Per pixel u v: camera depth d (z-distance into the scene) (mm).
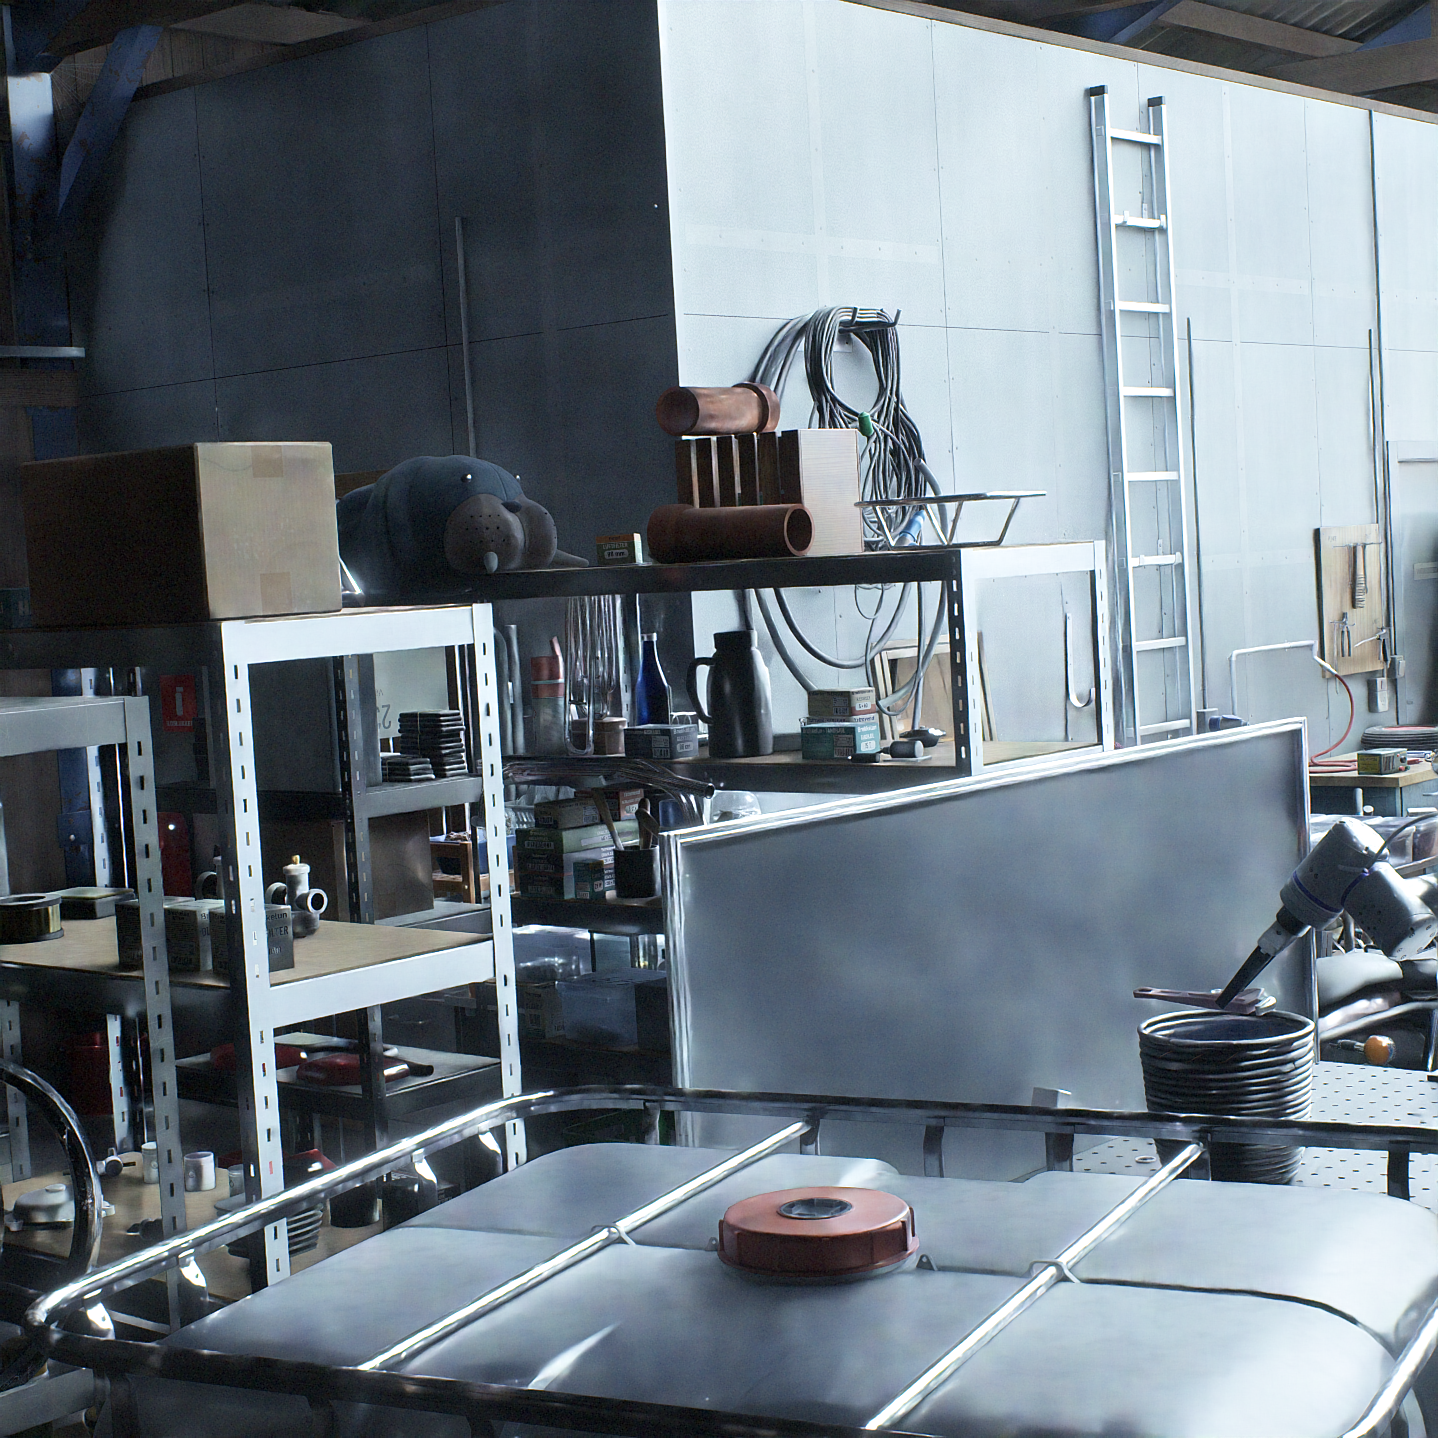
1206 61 13514
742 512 4626
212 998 3091
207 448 3067
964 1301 2289
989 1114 2907
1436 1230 2507
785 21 7427
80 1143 3127
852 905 3932
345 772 5030
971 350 8151
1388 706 10426
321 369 8077
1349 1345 2171
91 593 3220
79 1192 3144
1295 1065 4086
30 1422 2835
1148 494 8982
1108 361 8733
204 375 8473
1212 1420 1961
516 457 7530
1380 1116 4563
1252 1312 2210
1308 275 9888
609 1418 1966
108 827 3956
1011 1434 1959
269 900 3466
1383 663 10356
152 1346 2178
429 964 3268
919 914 4064
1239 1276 2317
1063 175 8559
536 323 7425
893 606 7836
